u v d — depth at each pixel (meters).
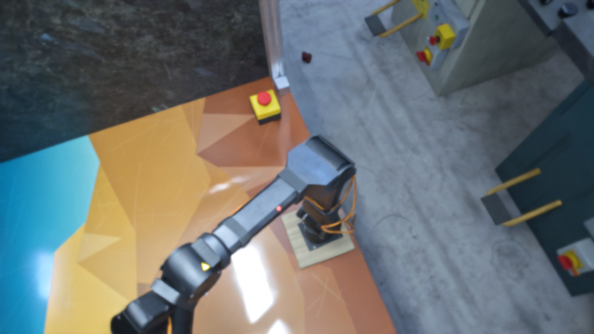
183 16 0.962
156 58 1.045
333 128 2.031
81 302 1.018
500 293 1.695
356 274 1.024
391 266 1.753
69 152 1.188
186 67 1.111
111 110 1.153
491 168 1.919
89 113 1.132
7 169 1.173
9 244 1.084
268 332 0.977
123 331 0.516
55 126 1.129
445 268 1.743
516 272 1.727
